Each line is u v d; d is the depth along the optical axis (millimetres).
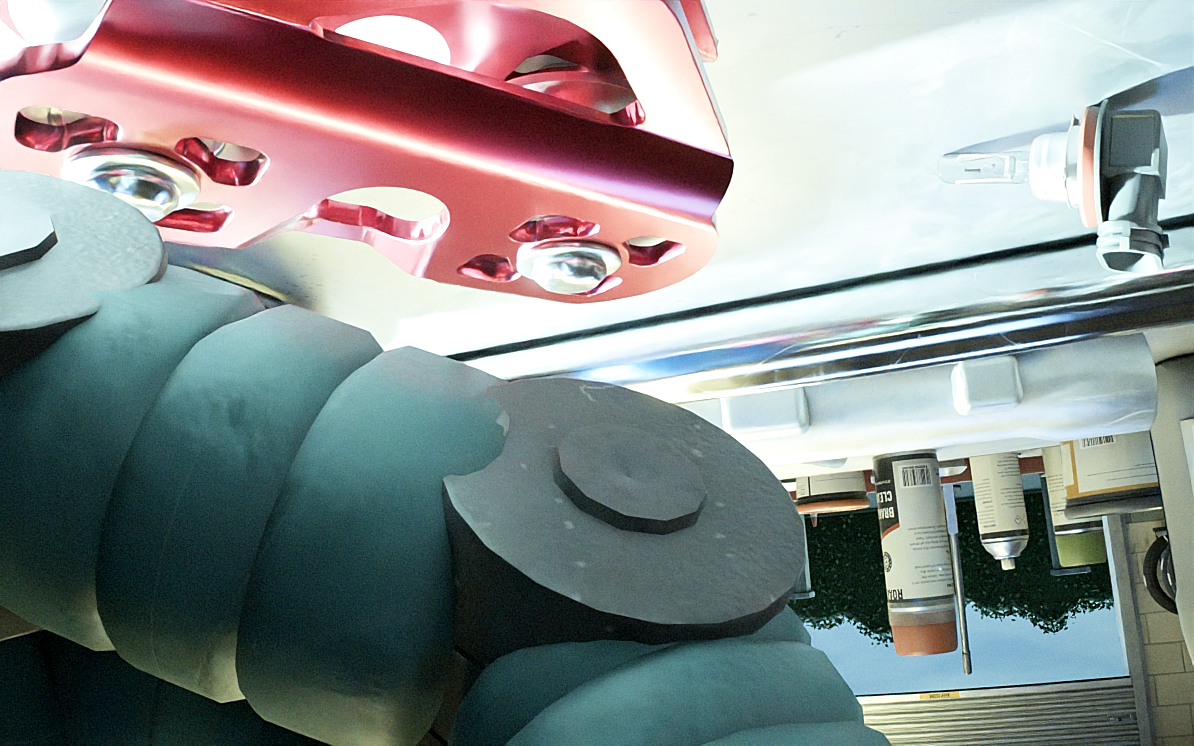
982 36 173
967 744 6157
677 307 344
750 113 201
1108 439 698
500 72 162
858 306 311
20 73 97
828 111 201
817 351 316
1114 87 193
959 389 393
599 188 141
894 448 427
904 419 416
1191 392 485
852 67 183
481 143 126
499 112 123
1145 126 186
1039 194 207
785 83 189
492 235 156
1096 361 390
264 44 103
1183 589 486
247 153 136
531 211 147
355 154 124
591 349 356
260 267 276
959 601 3492
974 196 253
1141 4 162
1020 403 401
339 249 266
